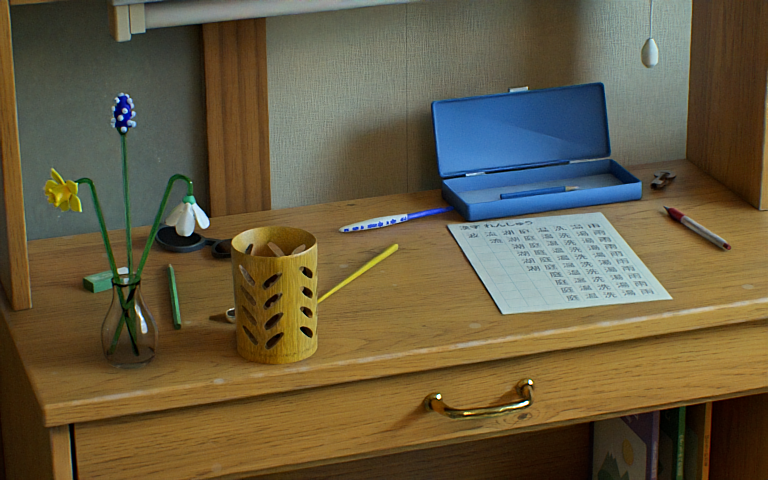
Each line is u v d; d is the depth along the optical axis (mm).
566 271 2261
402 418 2136
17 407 2252
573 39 2600
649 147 2687
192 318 2160
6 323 2165
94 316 2167
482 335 2112
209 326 2141
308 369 2049
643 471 2517
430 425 2149
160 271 2278
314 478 2569
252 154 2468
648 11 2620
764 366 2256
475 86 2581
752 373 2254
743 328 2230
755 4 2370
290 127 2522
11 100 2101
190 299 2206
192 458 2076
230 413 2072
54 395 1995
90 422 2028
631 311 2163
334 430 2116
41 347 2097
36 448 2135
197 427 2066
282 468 2135
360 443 2131
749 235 2356
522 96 2506
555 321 2142
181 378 2027
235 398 2036
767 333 2242
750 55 2398
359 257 2309
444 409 2116
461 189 2484
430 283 2238
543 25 2581
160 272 2276
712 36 2484
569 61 2609
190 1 2196
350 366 2062
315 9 2239
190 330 2132
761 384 2263
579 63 2614
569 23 2591
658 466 2558
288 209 2449
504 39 2571
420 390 2131
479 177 2486
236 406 2072
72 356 2077
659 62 2649
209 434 2073
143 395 2003
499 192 2481
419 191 2606
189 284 2244
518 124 2506
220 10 2202
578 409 2199
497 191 2485
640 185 2457
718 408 2595
